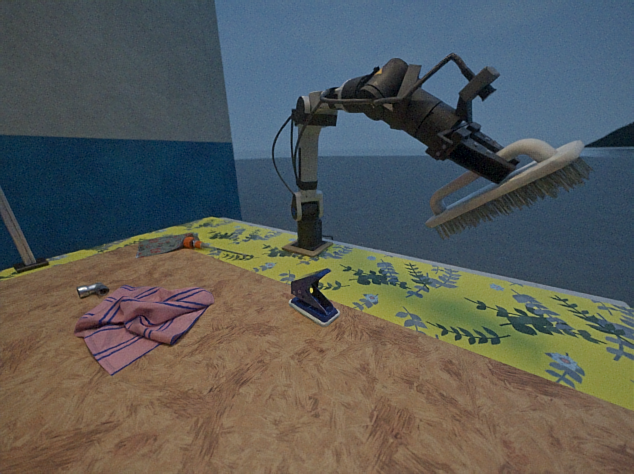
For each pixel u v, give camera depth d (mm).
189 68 2327
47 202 1693
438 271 625
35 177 1628
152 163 2198
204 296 492
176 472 238
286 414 287
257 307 485
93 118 1816
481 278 588
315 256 718
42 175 1652
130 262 694
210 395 311
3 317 469
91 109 1799
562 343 391
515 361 359
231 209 3040
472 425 274
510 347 384
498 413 286
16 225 640
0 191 609
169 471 239
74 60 1686
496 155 301
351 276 605
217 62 2553
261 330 422
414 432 268
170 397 310
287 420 281
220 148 2758
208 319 452
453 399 302
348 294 529
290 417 284
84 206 1859
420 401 300
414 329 424
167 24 2114
